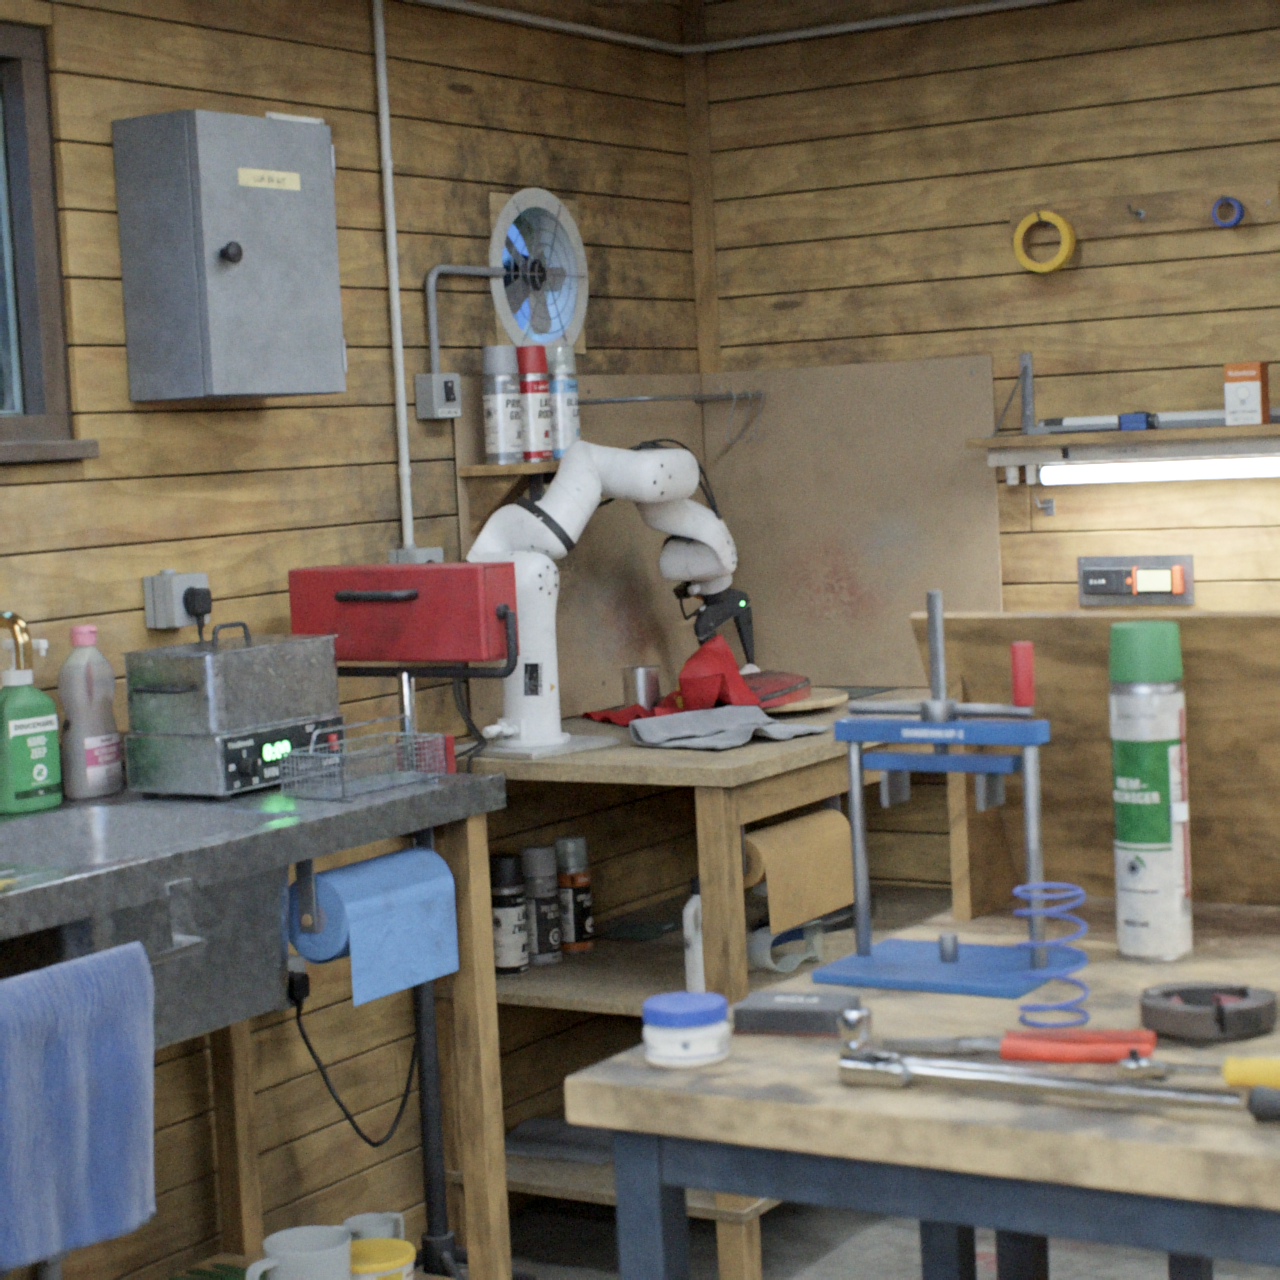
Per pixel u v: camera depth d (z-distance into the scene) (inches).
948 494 185.65
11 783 130.03
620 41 186.67
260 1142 152.16
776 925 155.33
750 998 78.97
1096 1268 157.52
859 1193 70.44
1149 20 174.62
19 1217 102.01
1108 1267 157.59
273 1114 153.18
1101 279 178.24
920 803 189.69
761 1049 75.93
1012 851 97.02
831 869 161.69
